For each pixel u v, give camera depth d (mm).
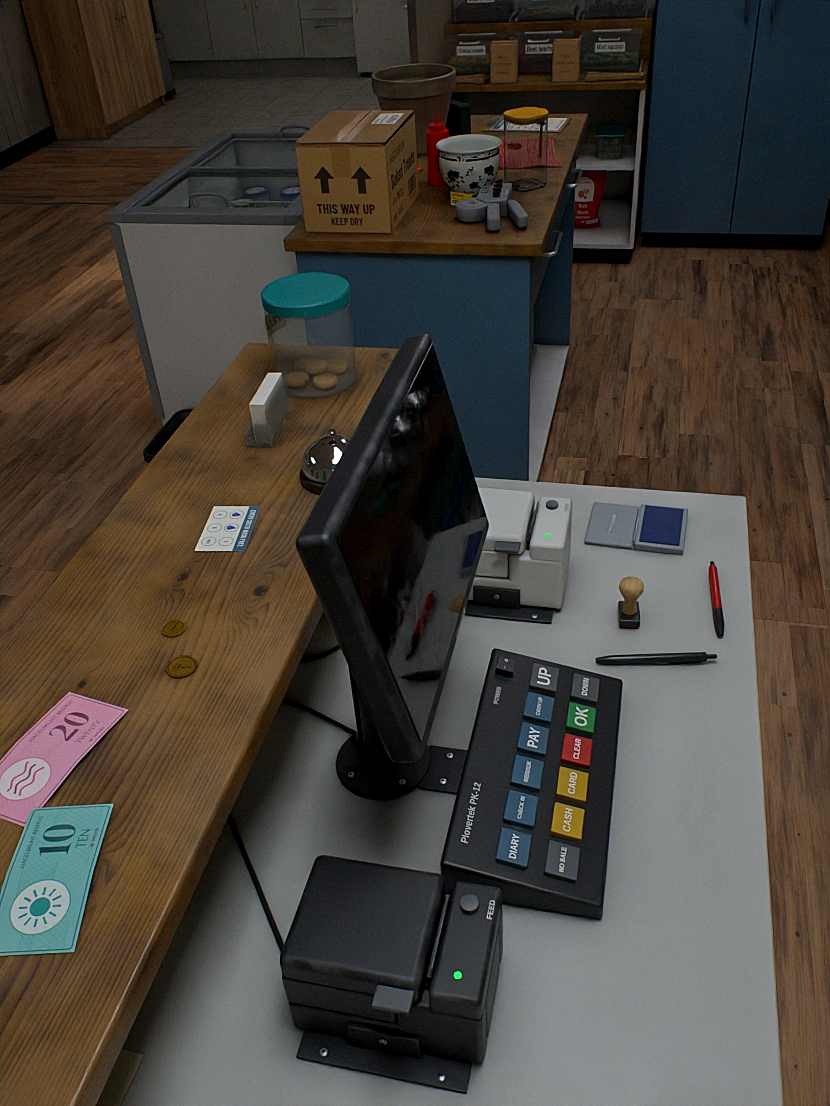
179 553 1068
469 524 985
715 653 1178
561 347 3676
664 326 3995
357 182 2369
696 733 1080
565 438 3345
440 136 2634
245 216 2754
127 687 906
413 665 802
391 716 775
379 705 771
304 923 804
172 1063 828
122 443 3514
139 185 6076
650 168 4451
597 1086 791
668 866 949
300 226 2514
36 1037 646
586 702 1087
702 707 1110
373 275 2470
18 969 686
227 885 964
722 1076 791
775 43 4053
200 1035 846
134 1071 824
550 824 957
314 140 2351
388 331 2553
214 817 785
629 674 1159
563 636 1219
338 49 8093
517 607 1257
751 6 3995
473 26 4440
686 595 1266
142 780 816
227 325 2975
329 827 1012
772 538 2829
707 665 1163
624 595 1202
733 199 4449
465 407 2635
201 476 1192
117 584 1031
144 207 2873
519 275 2384
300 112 7324
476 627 1243
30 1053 638
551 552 1199
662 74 4215
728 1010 834
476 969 771
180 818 782
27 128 6804
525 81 4190
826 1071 1654
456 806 962
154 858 753
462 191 2596
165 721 868
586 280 4427
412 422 862
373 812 1023
